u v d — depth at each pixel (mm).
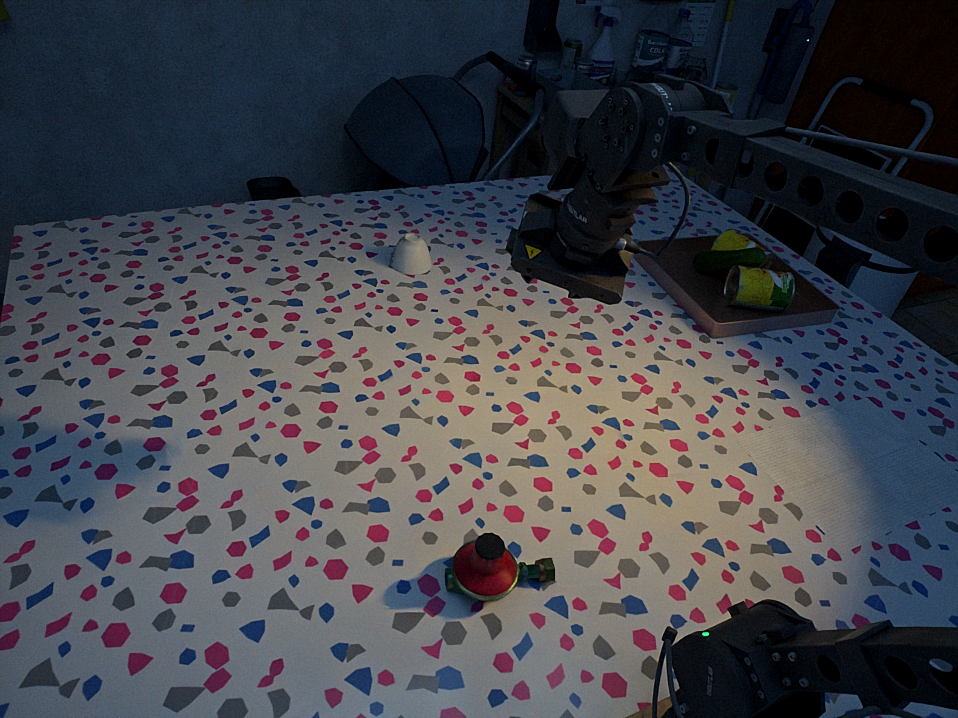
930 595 784
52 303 1029
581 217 574
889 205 337
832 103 2663
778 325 1187
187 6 1746
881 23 2438
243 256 1192
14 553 696
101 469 794
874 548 830
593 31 2263
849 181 355
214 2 1765
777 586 771
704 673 513
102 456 810
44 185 1882
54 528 724
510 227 1392
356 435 883
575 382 1020
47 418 846
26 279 1070
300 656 648
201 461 821
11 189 1855
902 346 1205
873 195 344
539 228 615
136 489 778
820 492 896
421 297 1154
